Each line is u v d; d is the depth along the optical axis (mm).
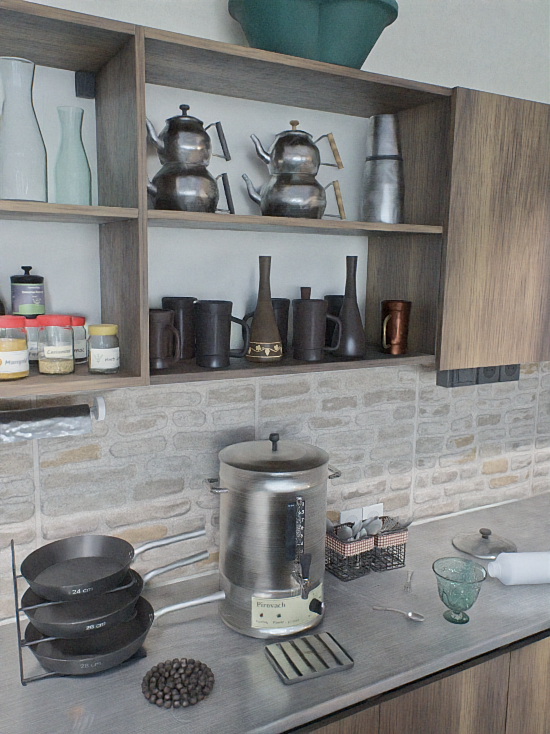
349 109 1753
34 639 1441
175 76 1473
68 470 1593
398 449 2115
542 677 1685
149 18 1537
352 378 1984
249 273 1741
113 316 1464
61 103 1449
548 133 1759
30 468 1547
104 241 1491
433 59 1966
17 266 1453
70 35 1221
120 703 1289
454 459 2250
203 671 1369
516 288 1788
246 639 1510
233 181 1680
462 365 1729
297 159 1515
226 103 1640
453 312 1685
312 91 1577
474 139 1632
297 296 1827
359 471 2050
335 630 1554
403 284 1793
